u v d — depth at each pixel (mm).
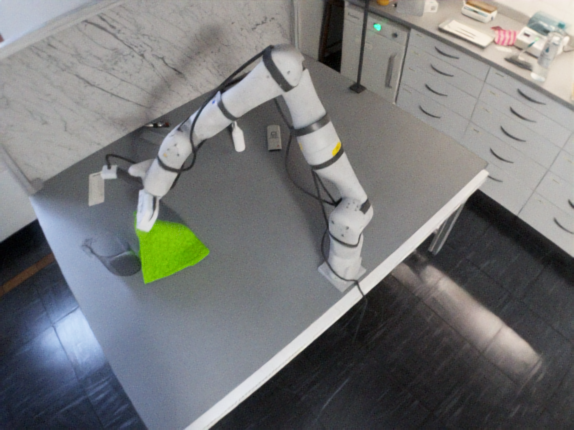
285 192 1442
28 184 1449
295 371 1730
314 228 1338
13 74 1190
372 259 1254
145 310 1168
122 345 1099
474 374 1675
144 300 1189
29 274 2079
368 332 1831
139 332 1124
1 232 2070
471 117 1986
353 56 2417
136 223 1082
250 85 768
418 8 1924
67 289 2017
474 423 1541
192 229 1353
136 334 1120
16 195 2013
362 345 1794
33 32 1123
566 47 1781
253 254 1282
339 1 2482
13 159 1376
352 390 1667
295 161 1540
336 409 1619
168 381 1033
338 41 2962
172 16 1483
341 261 1095
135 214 1068
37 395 1656
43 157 1468
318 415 1606
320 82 1873
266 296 1188
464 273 2001
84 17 1214
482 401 1597
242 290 1203
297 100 840
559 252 2040
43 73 1267
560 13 1745
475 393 1621
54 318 1910
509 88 1710
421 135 1615
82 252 1307
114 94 1528
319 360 1757
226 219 1375
